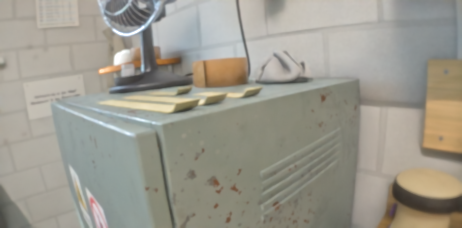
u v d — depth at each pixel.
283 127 0.272
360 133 0.472
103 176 0.259
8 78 0.953
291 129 0.284
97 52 1.233
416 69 0.369
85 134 0.285
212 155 0.208
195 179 0.198
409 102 0.390
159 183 0.179
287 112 0.275
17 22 0.942
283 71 0.408
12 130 0.988
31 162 1.060
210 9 0.707
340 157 0.400
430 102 0.346
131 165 0.179
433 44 0.338
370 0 0.397
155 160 0.175
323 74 0.506
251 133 0.237
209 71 0.426
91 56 1.214
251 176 0.245
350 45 0.449
